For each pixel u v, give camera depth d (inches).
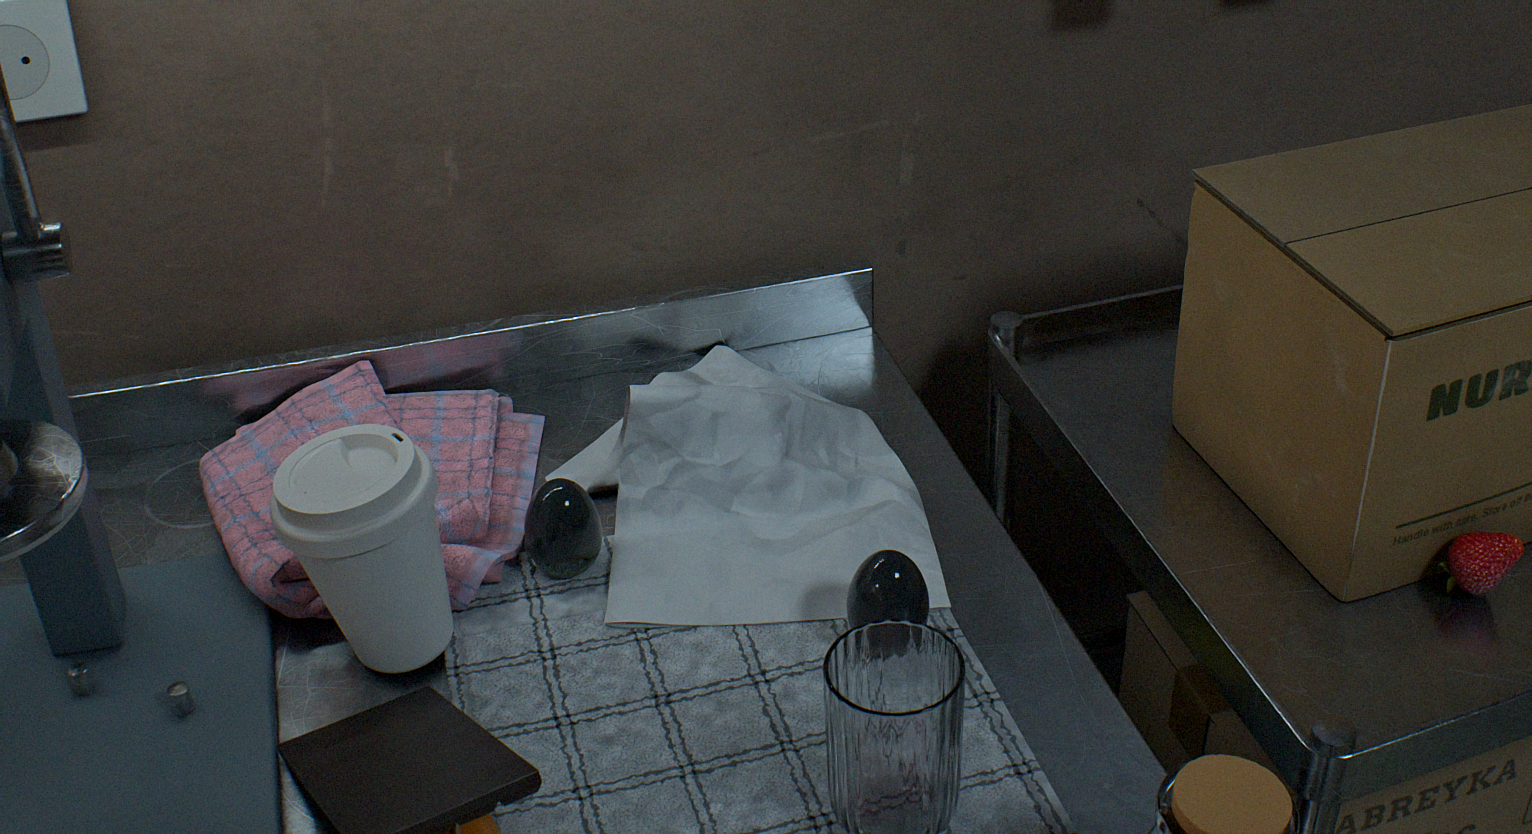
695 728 32.91
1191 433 43.78
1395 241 38.15
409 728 31.30
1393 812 41.33
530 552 36.79
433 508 33.64
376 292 43.85
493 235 44.28
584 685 34.05
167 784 30.63
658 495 39.03
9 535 26.12
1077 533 55.73
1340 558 37.75
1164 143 50.16
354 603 32.84
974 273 49.85
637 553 37.63
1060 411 45.59
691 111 44.68
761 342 46.61
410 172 42.79
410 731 31.12
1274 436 39.74
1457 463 37.12
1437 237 38.29
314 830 30.32
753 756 32.20
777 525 38.92
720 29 43.97
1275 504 40.07
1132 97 49.09
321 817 30.64
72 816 29.68
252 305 42.84
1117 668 54.69
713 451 39.32
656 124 44.50
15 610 35.16
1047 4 46.86
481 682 34.07
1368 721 34.33
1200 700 42.72
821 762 32.04
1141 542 39.36
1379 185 40.84
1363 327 35.51
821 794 31.24
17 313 27.99
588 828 30.41
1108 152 49.62
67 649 33.76
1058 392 46.45
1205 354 42.38
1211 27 48.99
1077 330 49.26
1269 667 36.04
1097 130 49.17
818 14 44.71
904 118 46.88
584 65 43.15
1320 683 35.49
